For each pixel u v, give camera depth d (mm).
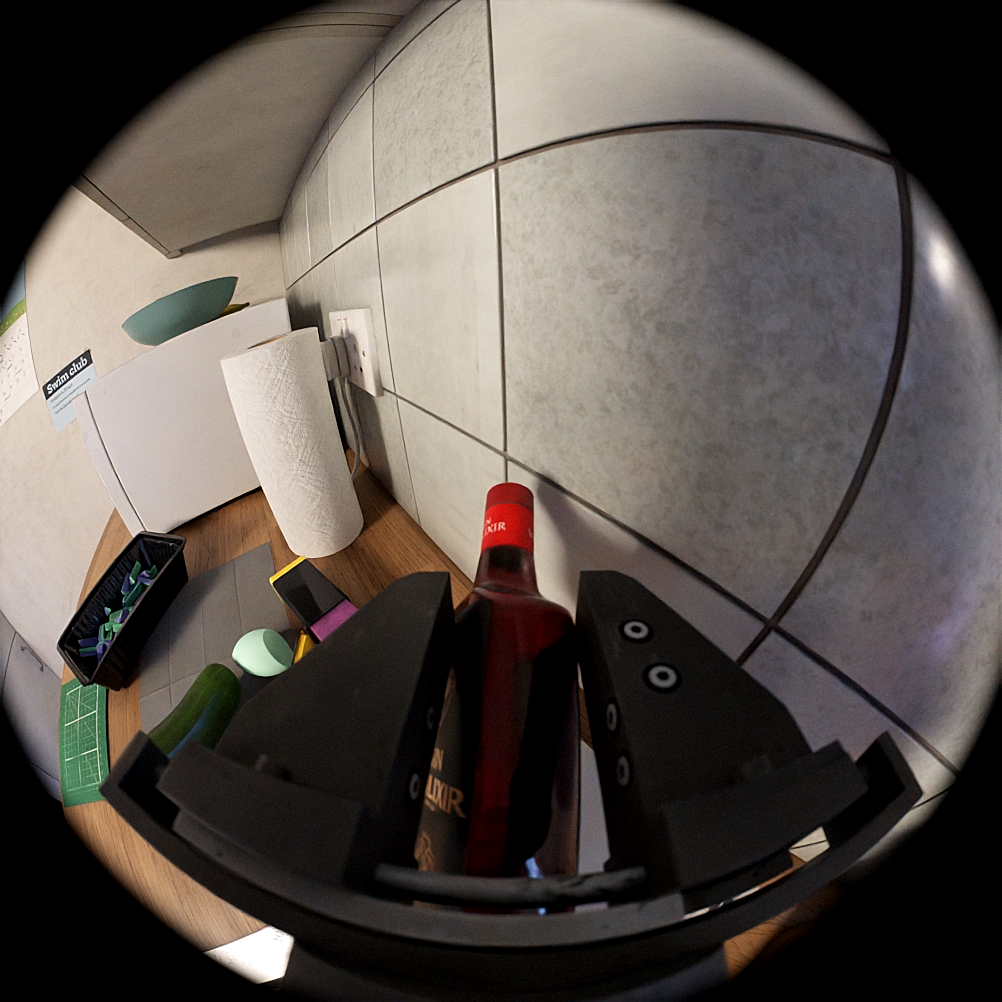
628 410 117
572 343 123
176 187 170
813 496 71
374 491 448
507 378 163
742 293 66
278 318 358
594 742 67
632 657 64
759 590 95
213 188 237
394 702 55
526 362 148
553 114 69
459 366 192
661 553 131
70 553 469
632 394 112
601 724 63
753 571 96
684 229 68
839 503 64
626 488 132
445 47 62
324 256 328
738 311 70
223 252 521
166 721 139
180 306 315
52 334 235
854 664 64
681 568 124
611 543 151
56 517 408
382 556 351
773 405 73
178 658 225
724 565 106
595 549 161
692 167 53
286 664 225
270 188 340
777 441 76
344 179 210
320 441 296
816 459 67
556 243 105
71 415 382
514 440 180
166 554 308
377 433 382
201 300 344
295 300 589
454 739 74
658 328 93
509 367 159
